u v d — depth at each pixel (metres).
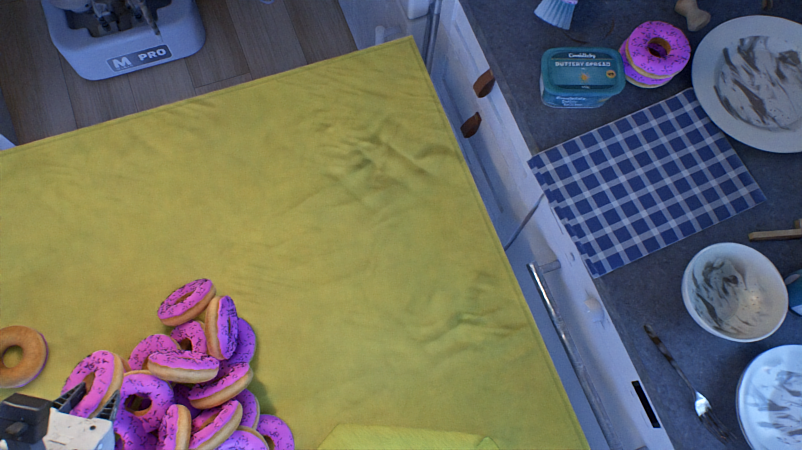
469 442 1.071
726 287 1.011
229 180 1.230
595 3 1.183
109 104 2.091
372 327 1.149
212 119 1.270
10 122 2.034
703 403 0.954
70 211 1.199
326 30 2.210
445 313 1.162
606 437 1.123
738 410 0.941
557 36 1.158
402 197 1.231
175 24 1.982
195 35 2.073
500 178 1.411
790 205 1.068
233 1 2.233
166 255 1.179
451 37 1.392
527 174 1.249
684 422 0.951
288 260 1.183
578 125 1.102
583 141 1.084
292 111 1.282
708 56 1.129
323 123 1.276
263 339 1.136
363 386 1.116
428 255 1.196
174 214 1.204
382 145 1.265
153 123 1.262
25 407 0.675
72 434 0.746
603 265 1.016
